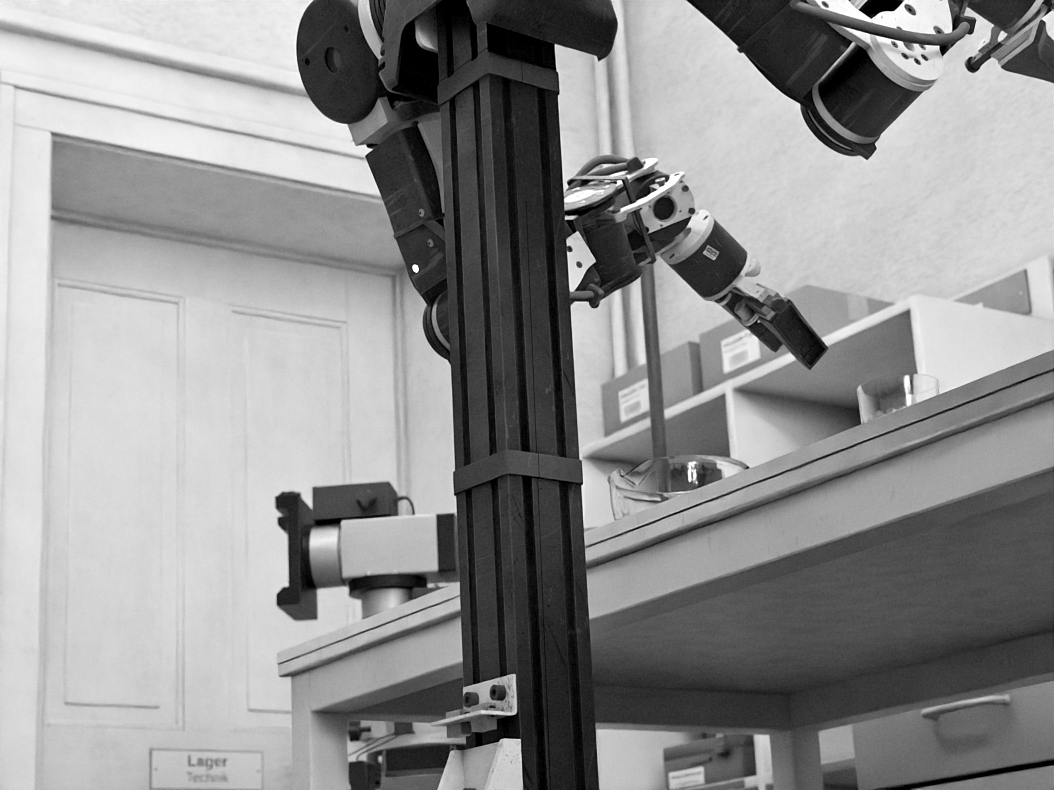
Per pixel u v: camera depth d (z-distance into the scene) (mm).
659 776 3766
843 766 3128
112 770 3883
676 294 4271
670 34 4409
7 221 3668
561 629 1257
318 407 4375
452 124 1387
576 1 1355
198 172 3978
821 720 2285
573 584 1274
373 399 4454
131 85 3899
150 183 4018
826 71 1288
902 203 3687
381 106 1491
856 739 2687
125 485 4072
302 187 4078
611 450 3844
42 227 3714
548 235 1352
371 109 1498
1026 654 2032
